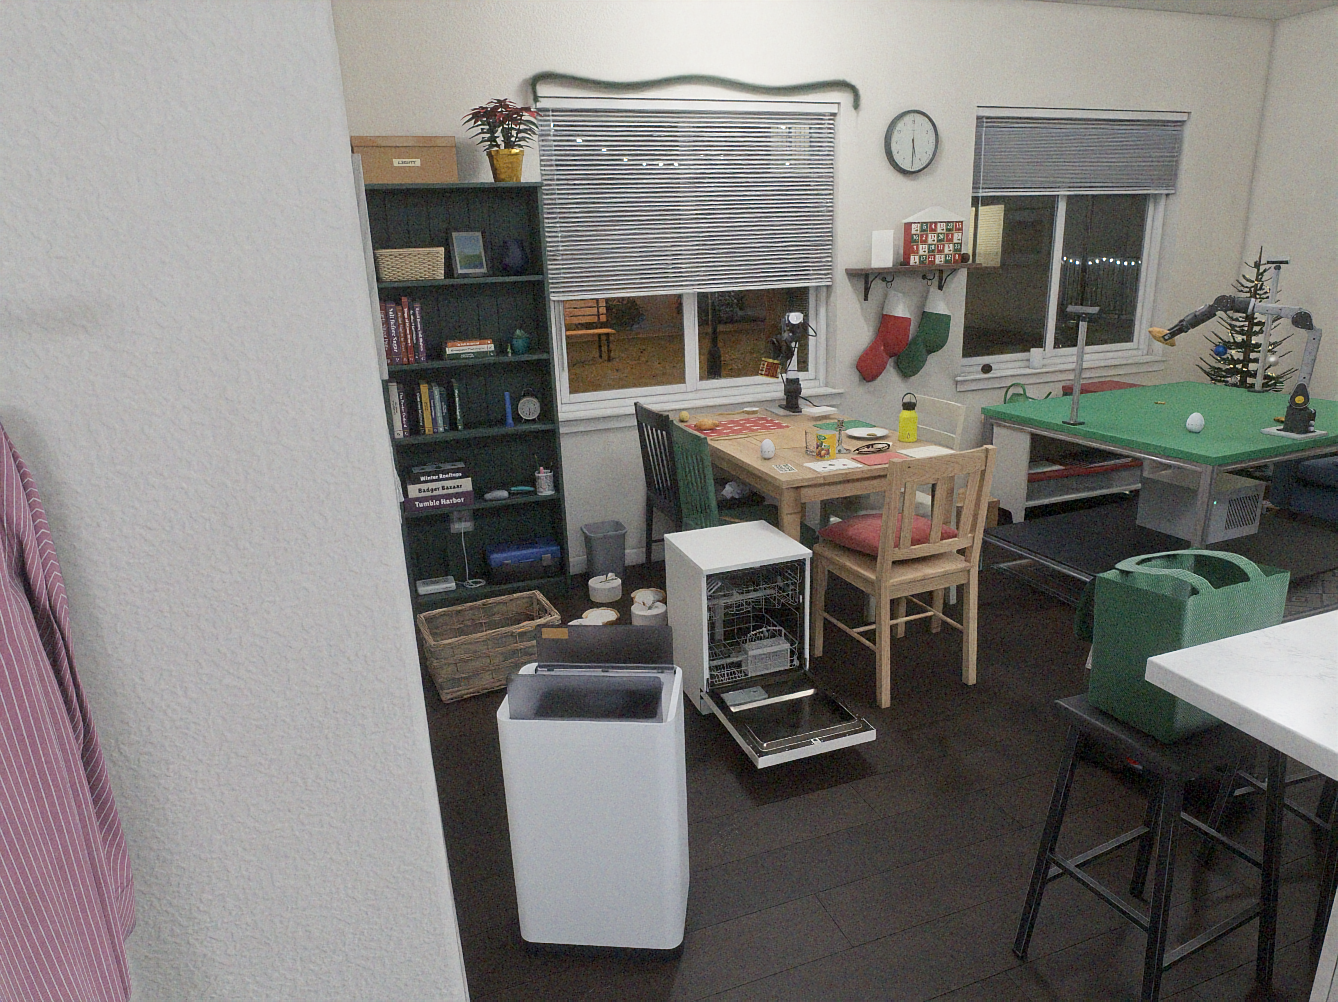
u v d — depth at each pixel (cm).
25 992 70.9
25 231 78.3
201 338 85.5
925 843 222.1
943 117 424.2
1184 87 469.1
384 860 107.6
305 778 101.2
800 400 437.4
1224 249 510.0
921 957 186.5
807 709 271.6
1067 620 347.8
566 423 398.6
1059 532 384.3
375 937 110.0
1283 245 491.8
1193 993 174.4
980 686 299.2
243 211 83.8
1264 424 324.3
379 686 101.4
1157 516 380.0
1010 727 273.3
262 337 87.3
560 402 406.3
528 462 395.8
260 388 88.5
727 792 246.4
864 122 410.7
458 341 356.2
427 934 112.6
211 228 83.3
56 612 81.5
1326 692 115.4
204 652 93.5
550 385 368.3
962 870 211.9
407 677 102.3
